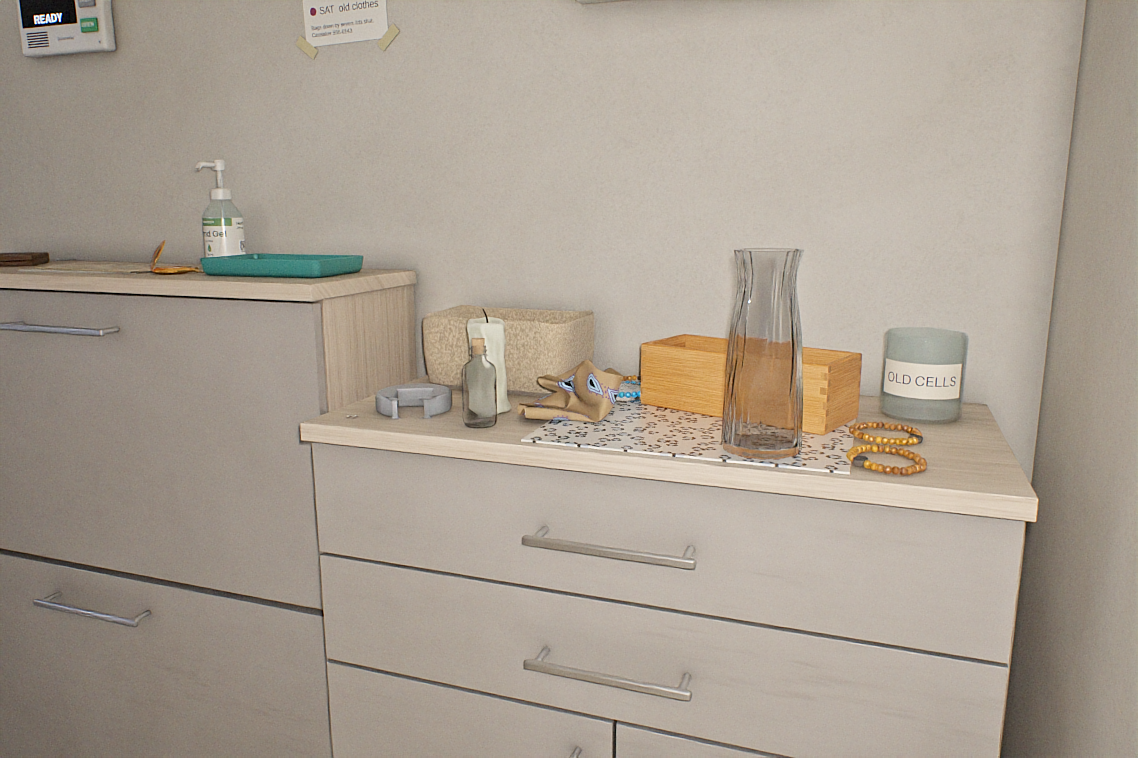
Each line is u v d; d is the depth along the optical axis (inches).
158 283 45.15
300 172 53.31
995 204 40.29
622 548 33.01
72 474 50.94
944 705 31.11
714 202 44.81
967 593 30.05
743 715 33.98
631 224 46.59
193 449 47.20
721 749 34.61
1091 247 33.56
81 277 46.98
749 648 33.33
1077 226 36.17
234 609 48.47
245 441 45.79
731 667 33.76
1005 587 29.57
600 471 33.57
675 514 33.32
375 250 52.52
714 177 44.56
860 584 31.32
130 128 57.28
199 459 47.19
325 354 43.73
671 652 34.55
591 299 48.24
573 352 43.40
